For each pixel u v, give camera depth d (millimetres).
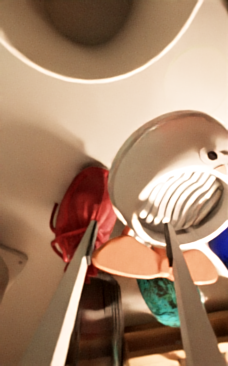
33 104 227
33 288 337
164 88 231
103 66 126
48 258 315
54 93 225
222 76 231
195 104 241
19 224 287
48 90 223
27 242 300
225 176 142
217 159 135
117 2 192
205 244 328
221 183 163
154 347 408
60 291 110
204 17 208
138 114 240
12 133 238
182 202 167
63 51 147
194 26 210
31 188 267
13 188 265
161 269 152
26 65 212
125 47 147
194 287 111
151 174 131
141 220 169
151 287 280
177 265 123
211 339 89
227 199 162
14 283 329
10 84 218
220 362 83
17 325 370
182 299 105
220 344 370
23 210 279
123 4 193
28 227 290
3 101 224
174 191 163
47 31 161
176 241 140
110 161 260
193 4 99
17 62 210
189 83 231
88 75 110
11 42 101
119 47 157
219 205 181
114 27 199
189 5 101
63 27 196
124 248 143
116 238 143
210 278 171
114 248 140
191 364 85
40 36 141
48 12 190
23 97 224
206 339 89
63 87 223
